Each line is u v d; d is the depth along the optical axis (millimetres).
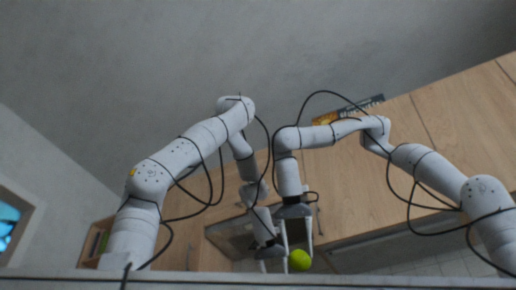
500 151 1495
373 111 1974
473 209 862
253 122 2561
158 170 848
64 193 2645
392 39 2137
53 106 2465
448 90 1819
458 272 1596
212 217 2057
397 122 1847
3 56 2210
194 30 2098
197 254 1937
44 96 2410
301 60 2230
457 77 1843
